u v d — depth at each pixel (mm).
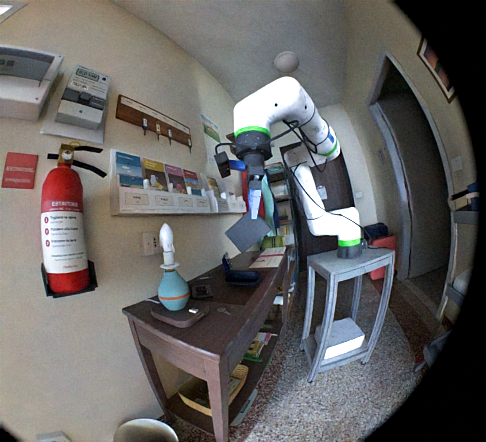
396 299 490
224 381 220
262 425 228
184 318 330
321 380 358
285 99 282
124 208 448
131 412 271
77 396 187
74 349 271
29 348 171
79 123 387
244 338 310
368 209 1521
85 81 358
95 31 422
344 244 568
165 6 627
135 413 278
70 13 271
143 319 364
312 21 544
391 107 633
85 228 406
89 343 314
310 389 338
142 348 398
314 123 341
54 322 263
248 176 367
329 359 412
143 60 685
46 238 246
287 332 969
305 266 2191
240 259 951
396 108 577
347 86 1173
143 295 508
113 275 444
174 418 340
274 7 546
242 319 318
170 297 364
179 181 713
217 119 1294
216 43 1075
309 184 660
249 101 360
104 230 452
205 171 963
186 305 401
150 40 761
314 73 1254
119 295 441
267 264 725
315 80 1372
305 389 356
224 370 227
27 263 255
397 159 744
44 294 269
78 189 313
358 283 606
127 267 488
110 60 511
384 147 883
